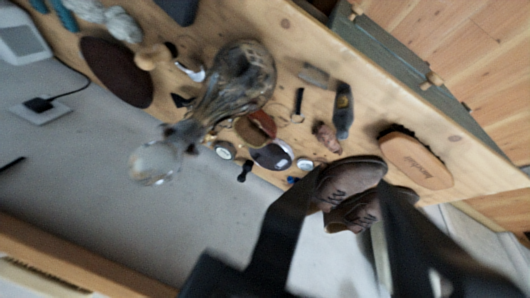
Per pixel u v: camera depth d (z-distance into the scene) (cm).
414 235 8.4
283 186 60.4
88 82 51.9
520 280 115.9
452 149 29.7
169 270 39.7
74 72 55.1
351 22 40.4
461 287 5.9
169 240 42.6
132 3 30.5
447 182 30.1
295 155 45.7
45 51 46.0
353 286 56.7
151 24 32.2
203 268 7.2
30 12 40.9
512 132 85.2
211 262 7.4
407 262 9.5
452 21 65.5
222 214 51.2
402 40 74.4
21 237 24.5
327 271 55.6
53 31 43.0
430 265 7.3
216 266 7.3
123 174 45.9
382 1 68.0
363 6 70.9
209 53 32.4
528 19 59.3
